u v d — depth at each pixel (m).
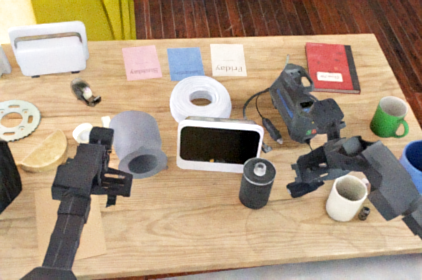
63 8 1.861
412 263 1.287
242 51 1.647
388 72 1.630
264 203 1.260
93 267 1.153
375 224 1.271
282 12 3.026
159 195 1.284
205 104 1.491
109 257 1.171
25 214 1.226
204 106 1.413
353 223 1.269
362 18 3.038
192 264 1.173
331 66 1.603
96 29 2.130
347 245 1.229
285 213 1.275
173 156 1.369
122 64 1.575
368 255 1.240
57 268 0.756
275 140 1.406
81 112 1.441
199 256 1.186
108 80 1.528
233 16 2.972
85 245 1.182
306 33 2.916
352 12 3.069
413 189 0.804
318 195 1.315
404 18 3.065
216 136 1.251
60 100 1.465
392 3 3.154
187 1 3.034
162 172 1.329
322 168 0.918
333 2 3.121
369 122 1.488
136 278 1.929
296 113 1.348
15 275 1.130
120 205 1.259
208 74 1.571
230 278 1.231
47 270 0.750
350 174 1.364
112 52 1.606
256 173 1.197
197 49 1.639
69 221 0.817
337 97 1.544
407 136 1.463
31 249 1.171
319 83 1.551
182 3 3.019
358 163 0.830
